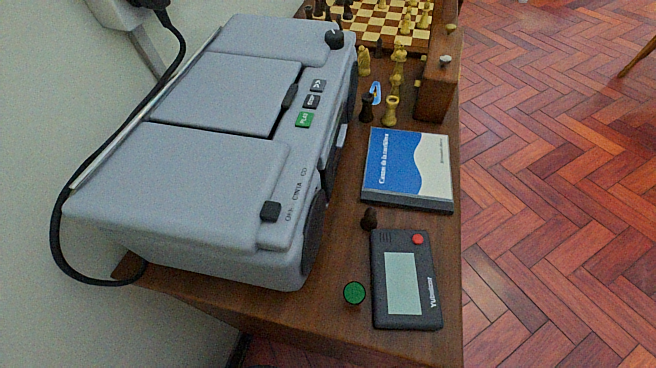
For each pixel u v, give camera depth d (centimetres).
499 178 117.1
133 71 33.1
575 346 82.3
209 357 64.4
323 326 30.8
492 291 91.0
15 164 24.5
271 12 62.7
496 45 177.0
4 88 23.1
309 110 31.6
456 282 33.3
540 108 142.1
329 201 40.1
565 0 210.0
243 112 30.3
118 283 31.9
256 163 26.2
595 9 200.5
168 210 23.3
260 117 29.9
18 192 25.1
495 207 109.1
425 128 48.4
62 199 27.8
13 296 26.3
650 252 98.4
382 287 31.3
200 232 22.3
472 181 116.4
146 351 44.1
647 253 98.2
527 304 88.7
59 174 27.7
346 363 80.1
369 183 40.6
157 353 46.7
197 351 58.8
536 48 174.2
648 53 162.3
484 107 143.1
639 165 120.1
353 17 69.3
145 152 27.1
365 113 48.1
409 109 51.3
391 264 32.8
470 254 98.3
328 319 31.2
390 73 57.9
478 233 102.9
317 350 65.8
